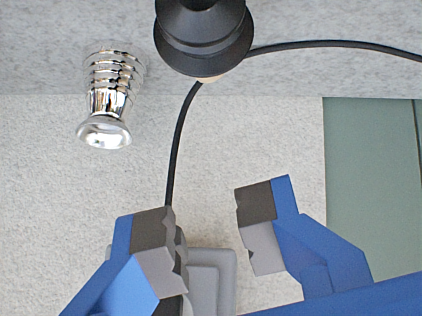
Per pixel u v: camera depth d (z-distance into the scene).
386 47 0.436
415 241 0.467
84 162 0.514
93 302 0.114
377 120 0.520
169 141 0.518
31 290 0.465
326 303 0.089
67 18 0.428
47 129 0.533
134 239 0.129
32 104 0.547
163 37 0.372
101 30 0.441
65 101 0.545
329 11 0.404
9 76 0.515
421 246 0.465
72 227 0.487
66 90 0.535
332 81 0.495
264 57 0.466
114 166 0.511
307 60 0.466
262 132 0.515
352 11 0.402
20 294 0.464
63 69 0.499
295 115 0.520
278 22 0.421
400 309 0.083
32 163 0.518
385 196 0.487
